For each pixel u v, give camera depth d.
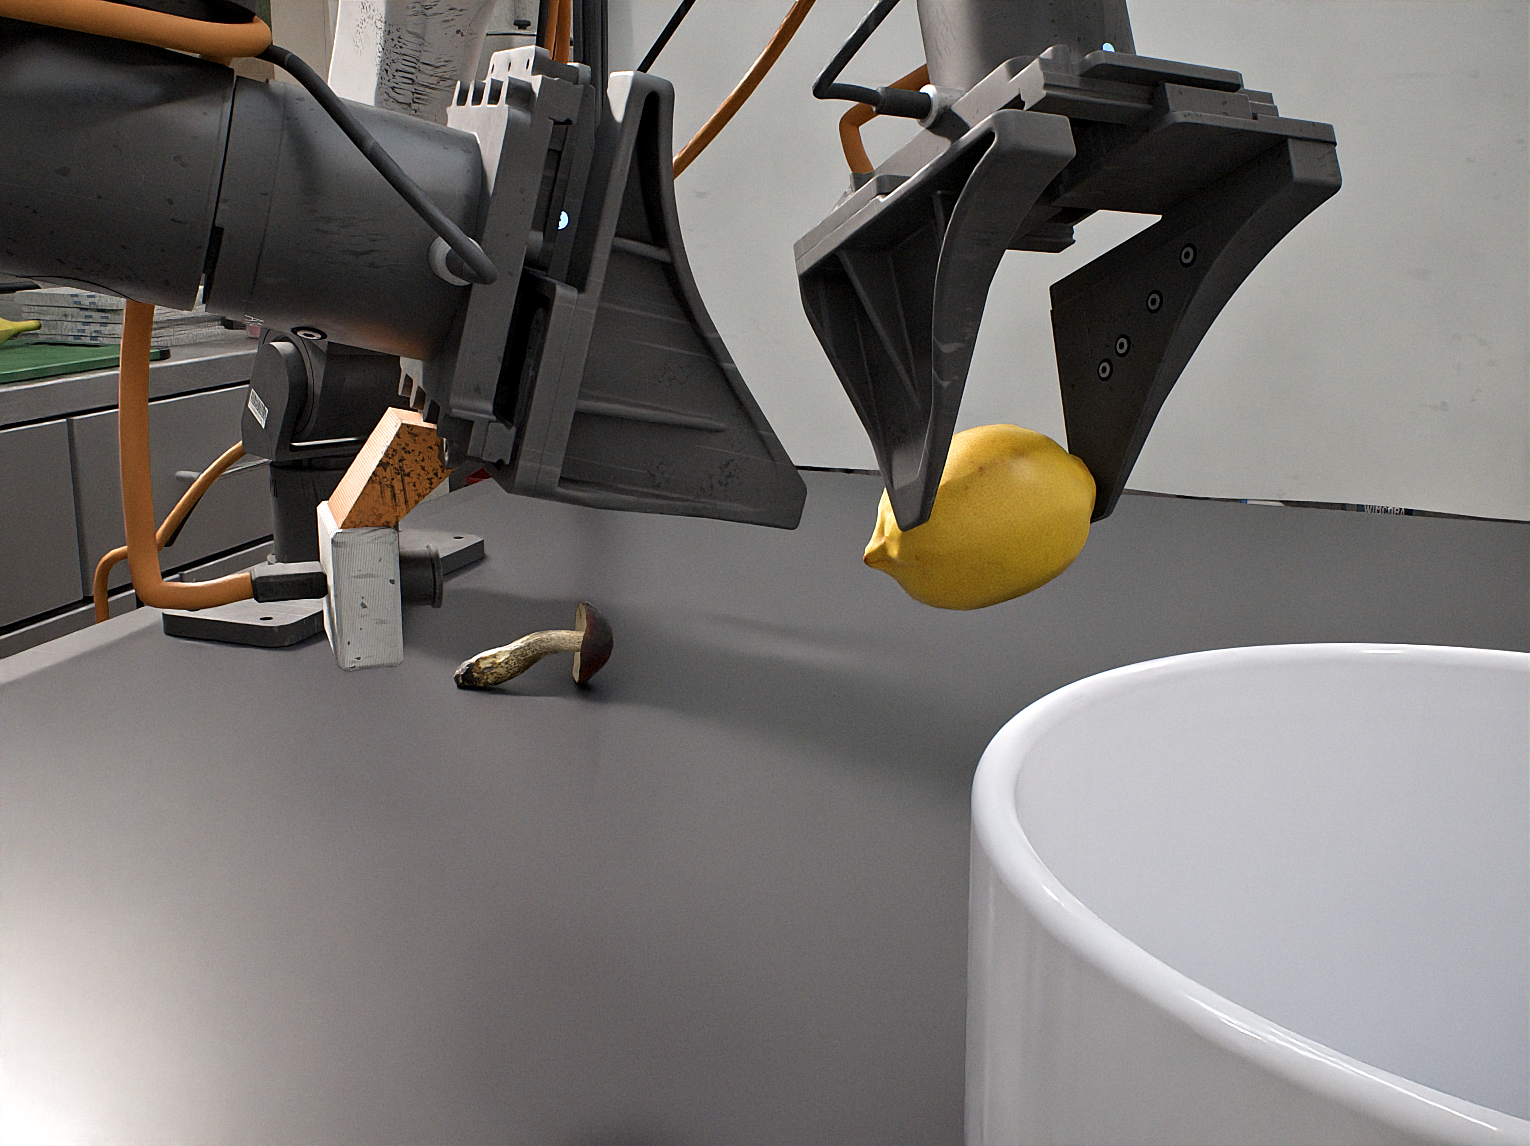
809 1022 0.391
